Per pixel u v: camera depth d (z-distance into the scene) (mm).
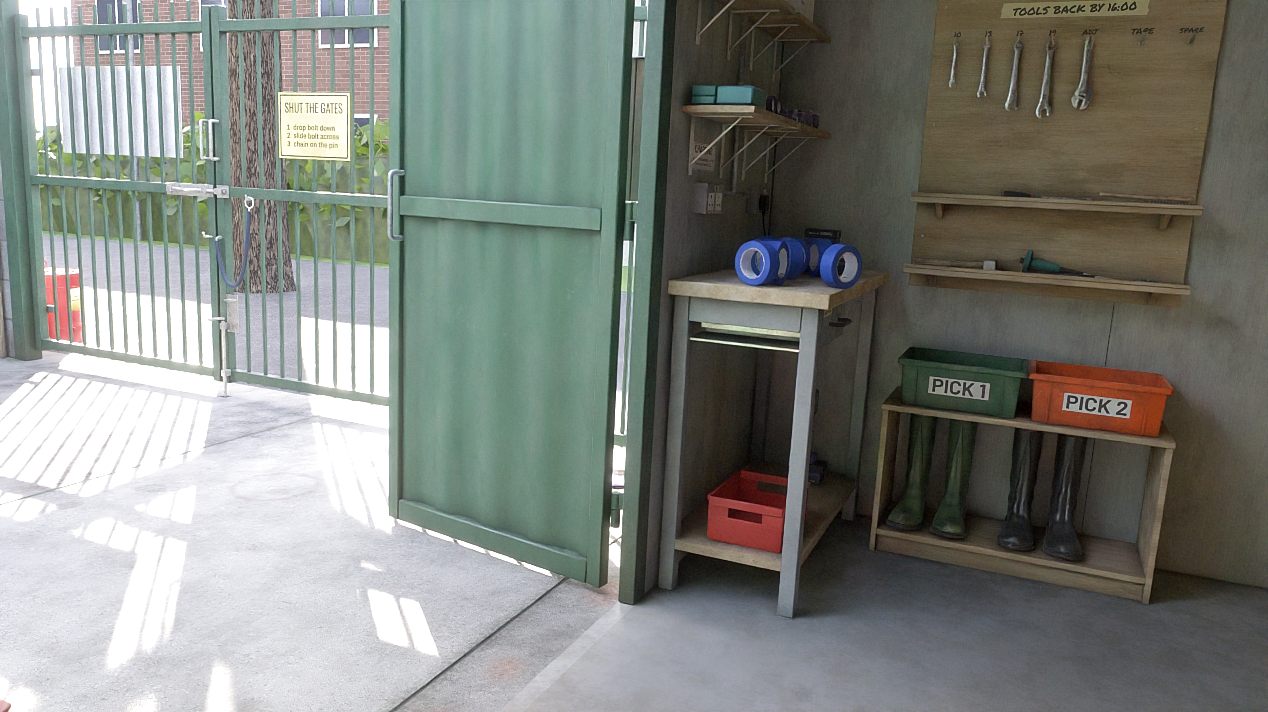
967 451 3045
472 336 2791
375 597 2512
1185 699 2192
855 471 3266
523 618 2435
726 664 2245
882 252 3202
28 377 4845
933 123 3056
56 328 5183
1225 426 2861
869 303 3162
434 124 2772
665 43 2280
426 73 2765
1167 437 2686
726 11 2659
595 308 2503
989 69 2967
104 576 2555
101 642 2202
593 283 2496
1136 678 2280
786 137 3216
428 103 2775
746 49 2865
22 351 5228
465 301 2789
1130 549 2944
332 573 2650
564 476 2655
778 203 3325
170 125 4655
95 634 2238
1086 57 2833
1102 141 2867
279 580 2586
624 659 2244
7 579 2506
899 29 3076
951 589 2754
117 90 4770
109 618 2320
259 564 2685
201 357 4763
